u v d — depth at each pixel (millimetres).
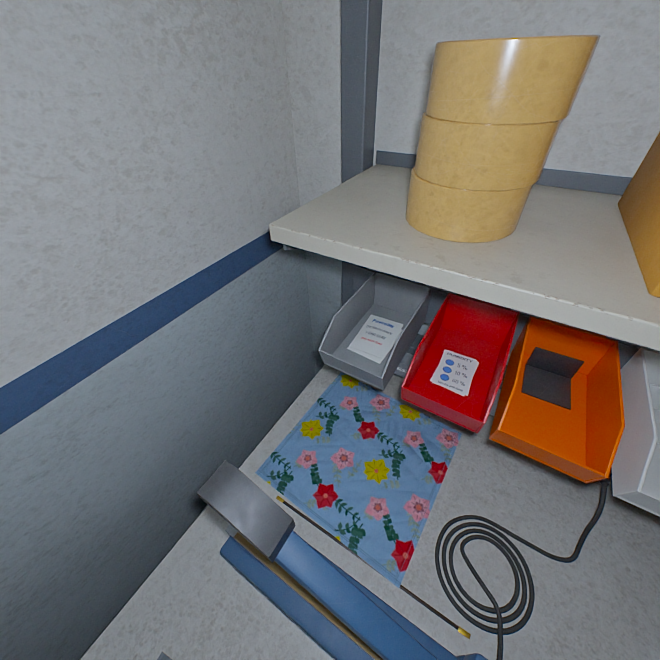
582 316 224
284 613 442
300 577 307
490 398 377
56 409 380
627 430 357
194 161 423
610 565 472
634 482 311
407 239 304
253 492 310
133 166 362
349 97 434
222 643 421
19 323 321
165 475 581
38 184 298
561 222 323
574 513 525
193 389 568
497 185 257
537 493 550
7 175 279
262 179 539
